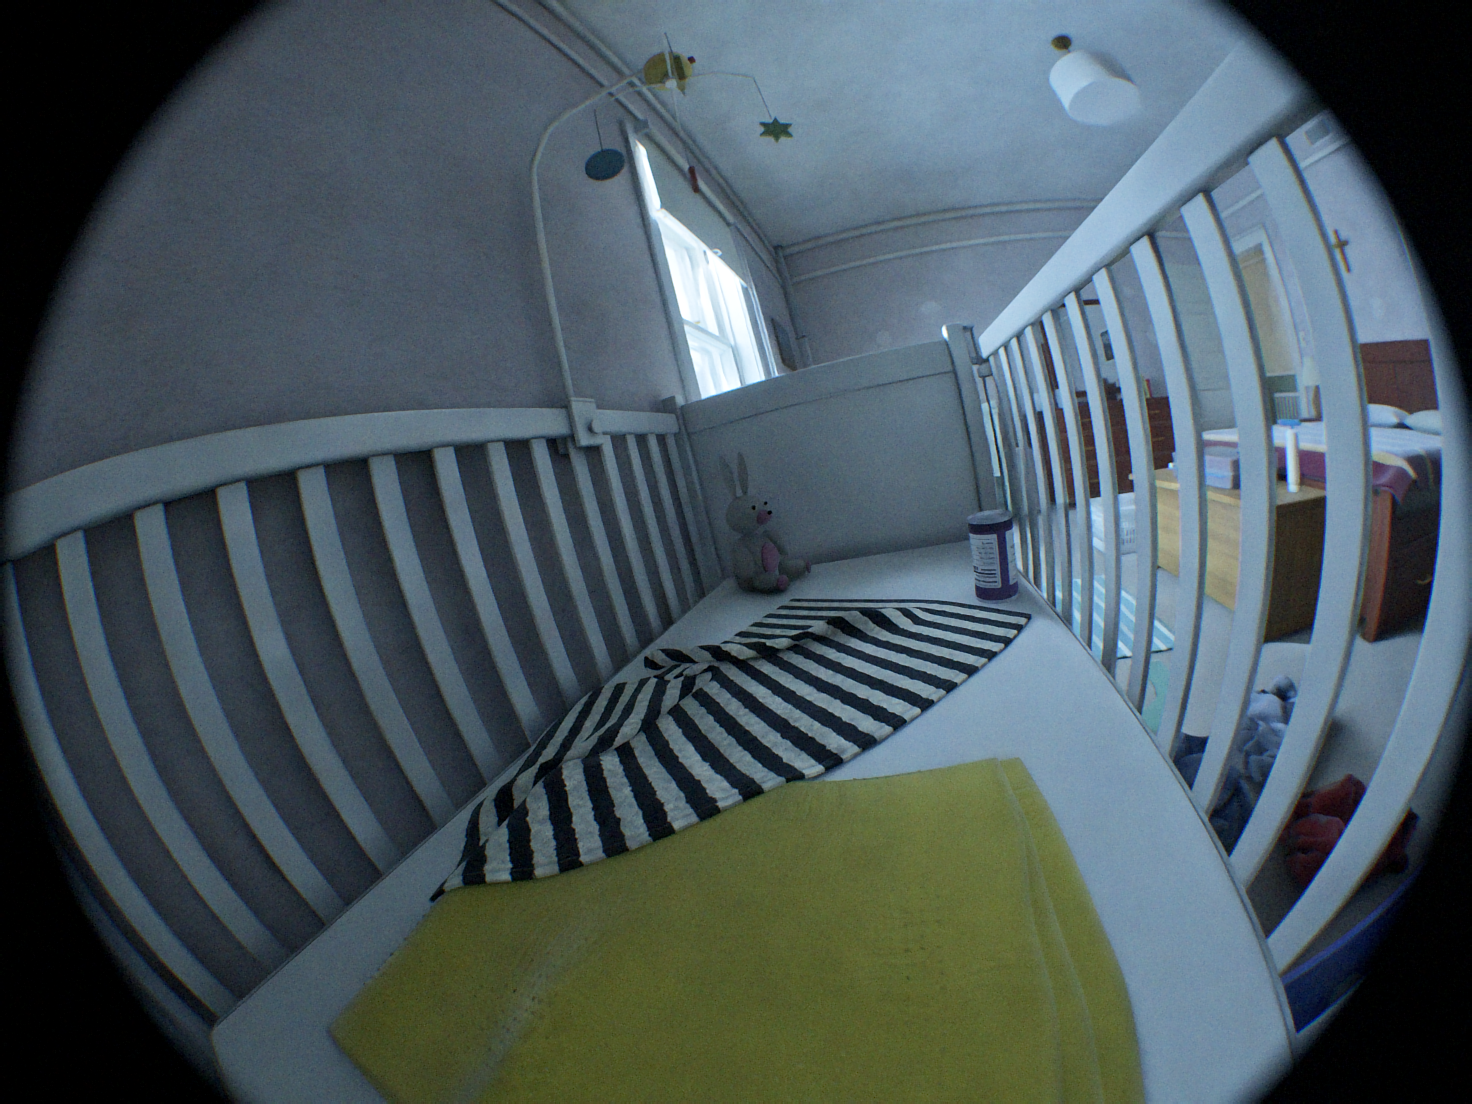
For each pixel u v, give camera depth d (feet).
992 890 0.575
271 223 0.694
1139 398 0.943
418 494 1.548
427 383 1.592
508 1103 0.251
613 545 2.840
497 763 1.552
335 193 0.928
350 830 0.896
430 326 1.584
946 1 2.146
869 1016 0.424
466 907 0.697
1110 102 2.482
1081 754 0.843
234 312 0.676
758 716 1.485
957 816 0.780
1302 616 2.164
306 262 0.914
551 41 2.048
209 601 0.687
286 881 0.670
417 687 1.424
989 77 3.673
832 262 10.704
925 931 0.549
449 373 1.710
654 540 3.026
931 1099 0.254
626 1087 0.338
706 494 3.732
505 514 1.834
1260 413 0.443
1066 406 1.525
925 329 10.521
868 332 11.049
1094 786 0.732
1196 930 0.296
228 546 0.699
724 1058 0.392
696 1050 0.410
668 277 4.034
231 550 0.708
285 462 0.878
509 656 1.741
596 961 0.573
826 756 1.178
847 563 3.227
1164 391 8.434
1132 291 7.910
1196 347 7.189
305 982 0.387
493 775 1.516
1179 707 0.882
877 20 2.782
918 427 3.049
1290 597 2.222
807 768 1.136
